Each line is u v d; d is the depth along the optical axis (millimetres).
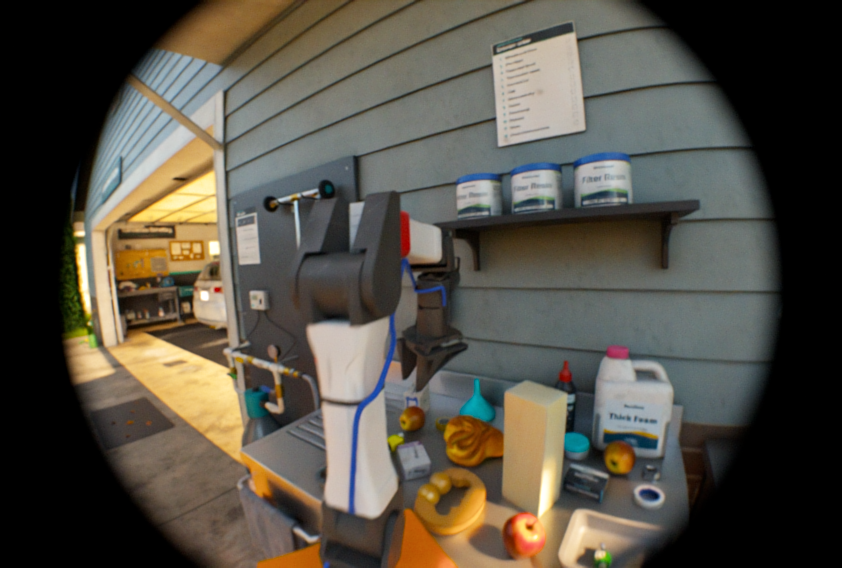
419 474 600
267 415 1350
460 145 872
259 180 1418
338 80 1087
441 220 928
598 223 703
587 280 731
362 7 1000
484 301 887
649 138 624
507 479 521
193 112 1786
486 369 903
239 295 1638
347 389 283
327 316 304
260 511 586
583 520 440
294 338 1354
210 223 6511
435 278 524
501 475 593
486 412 808
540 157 757
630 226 675
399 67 949
